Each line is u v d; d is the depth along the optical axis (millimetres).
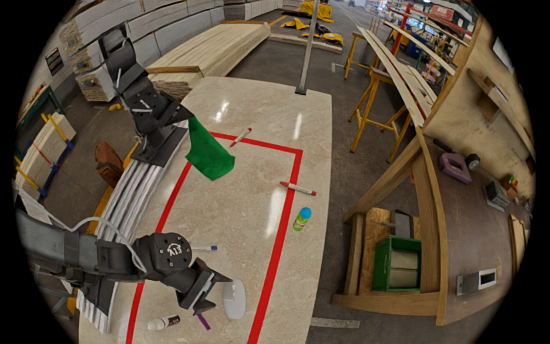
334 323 878
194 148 618
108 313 281
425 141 506
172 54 2047
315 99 873
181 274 277
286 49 3010
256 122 746
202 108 784
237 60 2342
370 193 940
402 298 407
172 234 246
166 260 221
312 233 513
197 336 326
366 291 799
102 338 223
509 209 365
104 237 394
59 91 1709
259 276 439
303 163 647
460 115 396
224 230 501
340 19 6941
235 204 547
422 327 762
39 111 1287
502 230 308
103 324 239
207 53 1991
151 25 2004
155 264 201
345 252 1151
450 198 383
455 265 272
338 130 1802
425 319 798
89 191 1203
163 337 302
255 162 635
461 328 614
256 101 827
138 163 562
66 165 1319
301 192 584
